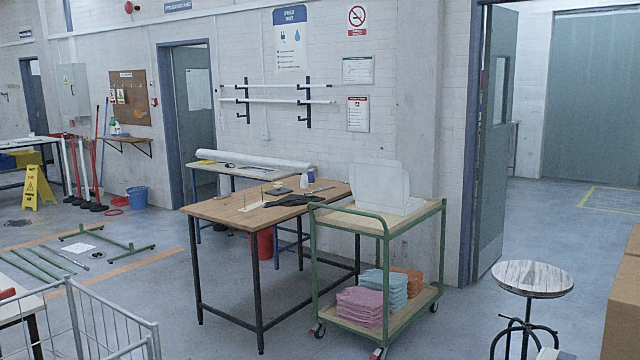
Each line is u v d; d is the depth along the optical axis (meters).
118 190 6.822
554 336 2.072
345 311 2.972
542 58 6.825
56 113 7.466
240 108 4.848
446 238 3.673
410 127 3.577
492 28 3.322
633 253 1.635
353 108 3.967
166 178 5.970
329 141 4.206
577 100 6.879
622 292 1.354
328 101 3.995
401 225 2.714
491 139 3.610
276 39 4.354
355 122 3.983
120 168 6.657
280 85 4.324
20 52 8.042
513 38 3.739
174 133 5.841
